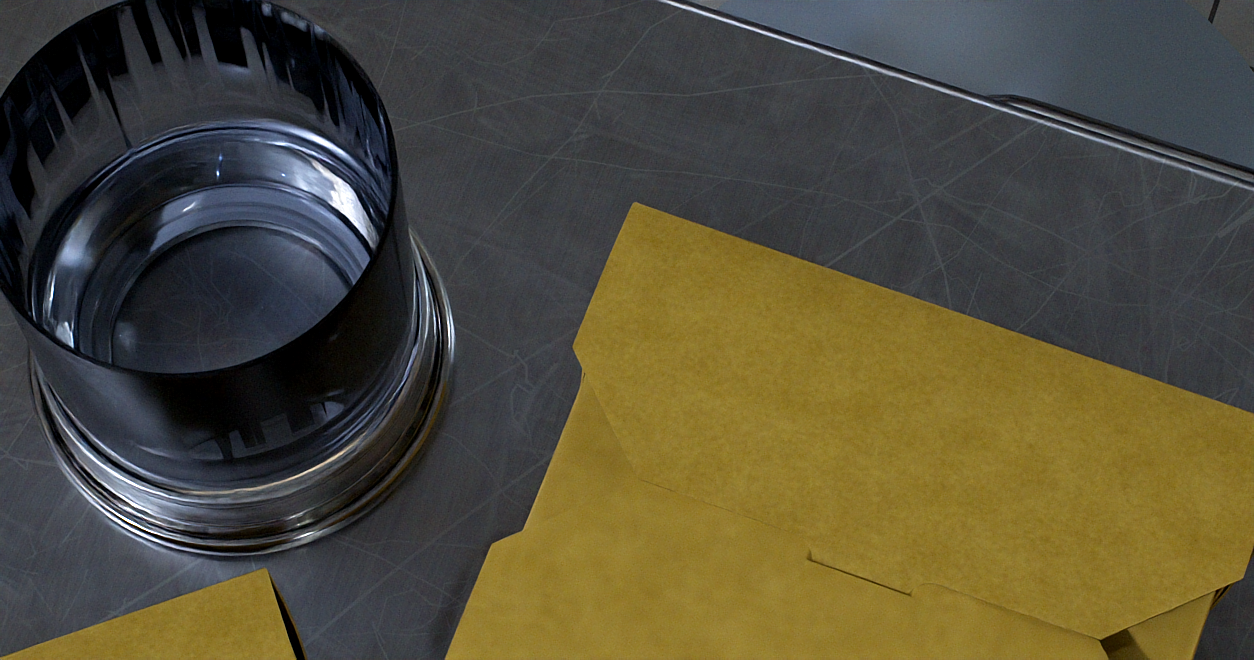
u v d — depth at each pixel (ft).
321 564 2.276
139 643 2.036
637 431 2.070
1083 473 2.058
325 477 2.220
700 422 2.072
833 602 2.028
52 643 2.043
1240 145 4.142
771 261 2.122
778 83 2.399
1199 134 4.134
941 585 2.030
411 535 2.282
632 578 2.037
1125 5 4.216
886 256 2.350
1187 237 2.352
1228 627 2.251
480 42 2.414
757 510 2.049
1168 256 2.347
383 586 2.270
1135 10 4.214
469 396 2.318
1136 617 2.019
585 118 2.391
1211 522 2.044
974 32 4.173
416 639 2.256
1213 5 5.331
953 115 2.388
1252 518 2.046
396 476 2.280
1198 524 2.043
